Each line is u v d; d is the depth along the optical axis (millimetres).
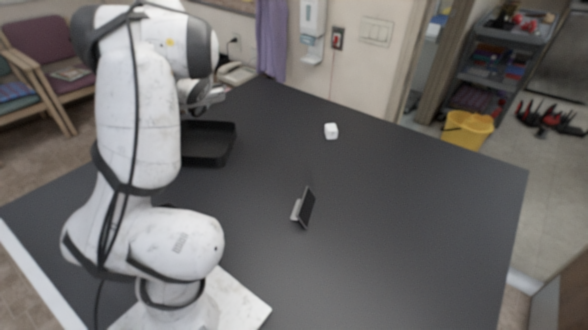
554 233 1982
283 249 881
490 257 869
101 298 770
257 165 1163
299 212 918
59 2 2728
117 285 796
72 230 453
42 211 983
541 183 2335
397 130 1353
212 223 477
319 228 940
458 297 780
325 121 1404
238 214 979
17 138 2713
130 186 382
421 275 824
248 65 2147
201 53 476
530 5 3523
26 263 847
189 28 465
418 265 847
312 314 743
